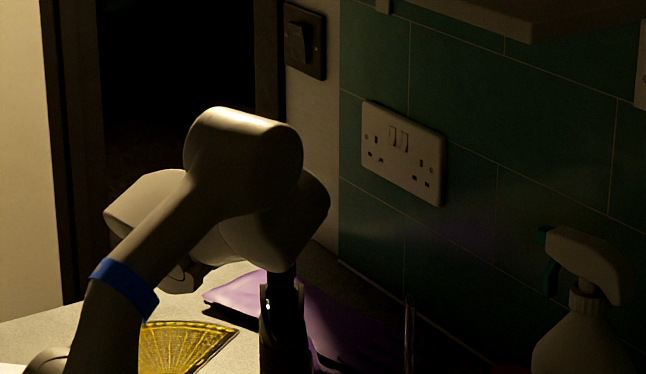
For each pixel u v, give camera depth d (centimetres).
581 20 100.4
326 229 174.2
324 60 165.5
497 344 144.4
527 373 111.2
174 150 448.6
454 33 140.2
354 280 166.3
